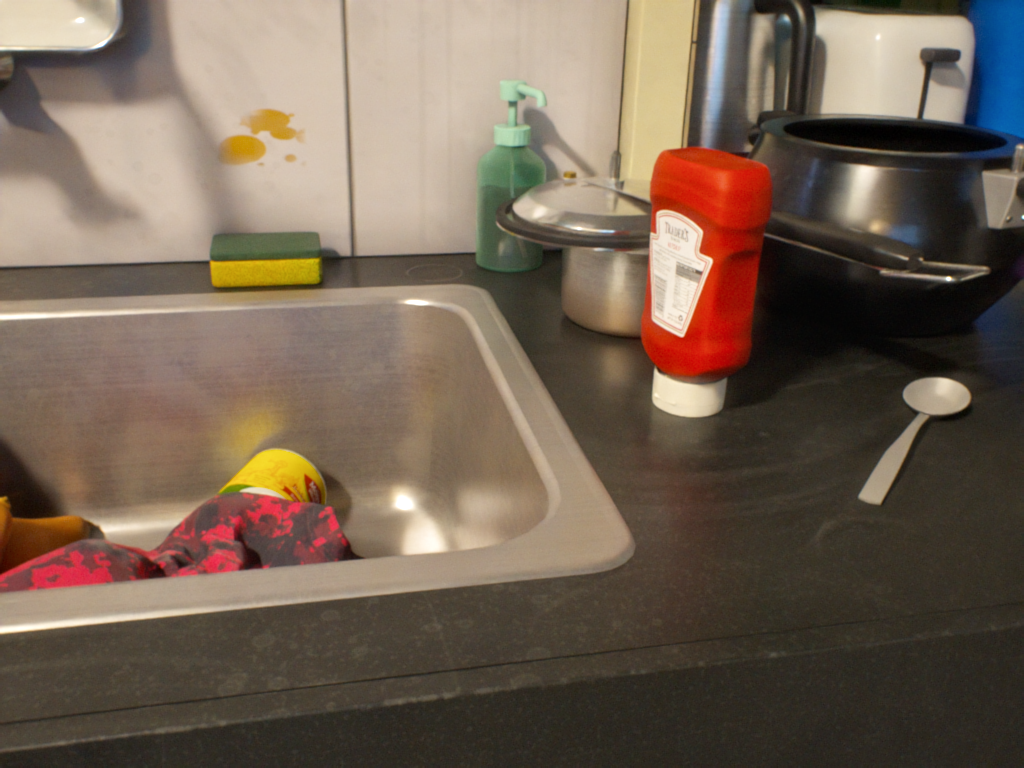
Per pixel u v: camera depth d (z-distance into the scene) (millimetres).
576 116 973
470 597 477
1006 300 921
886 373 750
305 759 412
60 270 916
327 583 480
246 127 912
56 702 404
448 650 441
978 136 891
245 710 403
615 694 434
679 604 477
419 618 461
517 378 714
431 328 872
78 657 429
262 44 888
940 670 471
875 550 526
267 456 857
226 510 773
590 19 940
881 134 945
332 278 919
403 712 413
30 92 864
